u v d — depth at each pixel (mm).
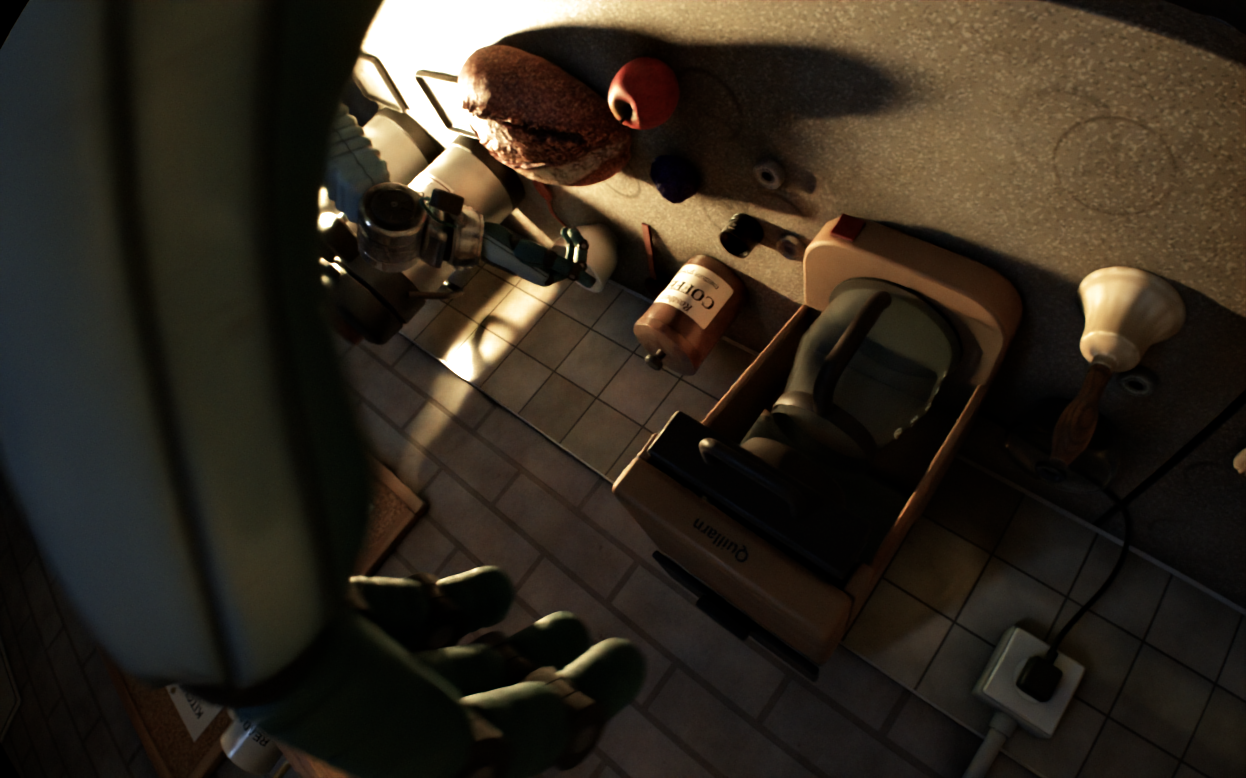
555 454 991
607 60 640
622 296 1100
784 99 533
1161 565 692
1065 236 454
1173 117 330
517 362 1088
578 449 974
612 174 757
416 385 1133
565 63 689
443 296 989
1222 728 590
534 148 713
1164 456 559
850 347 499
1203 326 424
